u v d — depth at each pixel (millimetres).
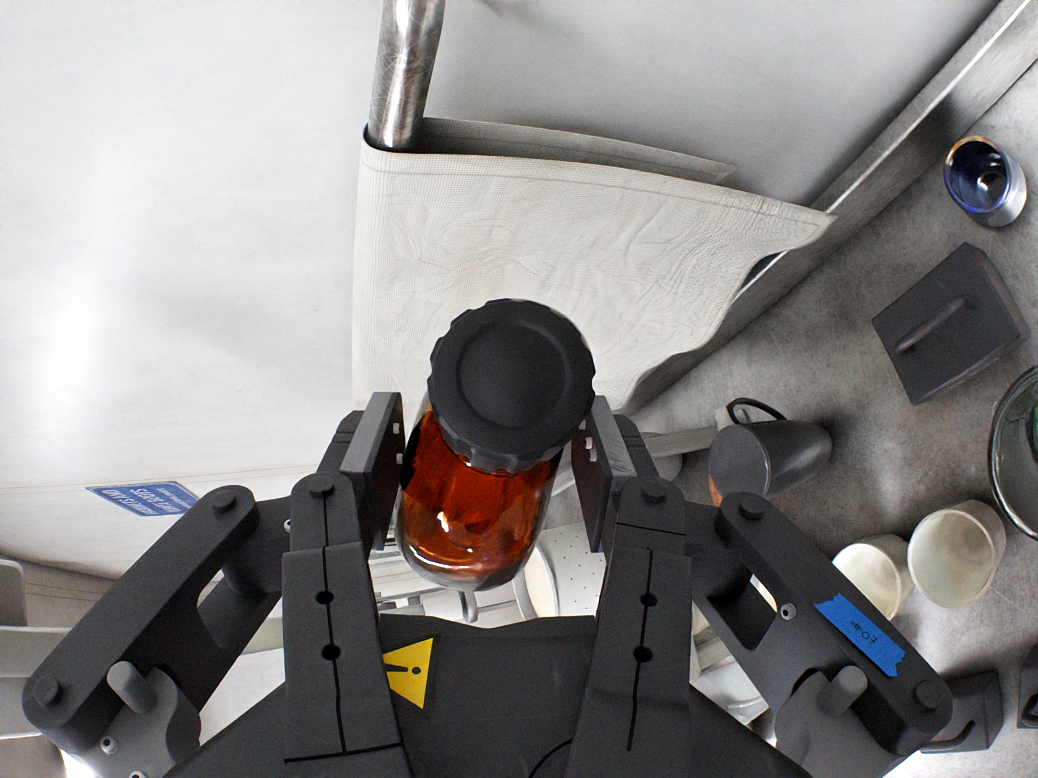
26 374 358
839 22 223
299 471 869
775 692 69
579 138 257
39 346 331
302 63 210
